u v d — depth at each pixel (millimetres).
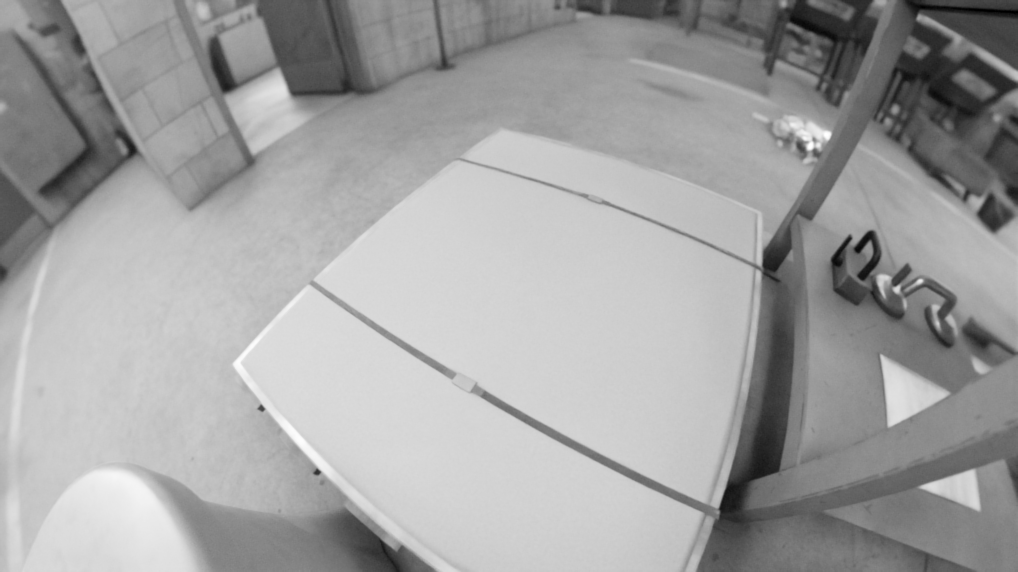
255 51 2886
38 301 883
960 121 2511
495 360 473
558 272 568
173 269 881
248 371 466
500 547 325
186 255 921
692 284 542
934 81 1132
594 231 628
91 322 749
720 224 639
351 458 389
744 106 1555
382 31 1563
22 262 1332
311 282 576
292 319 529
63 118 1312
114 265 959
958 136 2496
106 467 144
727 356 455
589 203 682
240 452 523
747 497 372
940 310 364
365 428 414
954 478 213
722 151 1158
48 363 621
